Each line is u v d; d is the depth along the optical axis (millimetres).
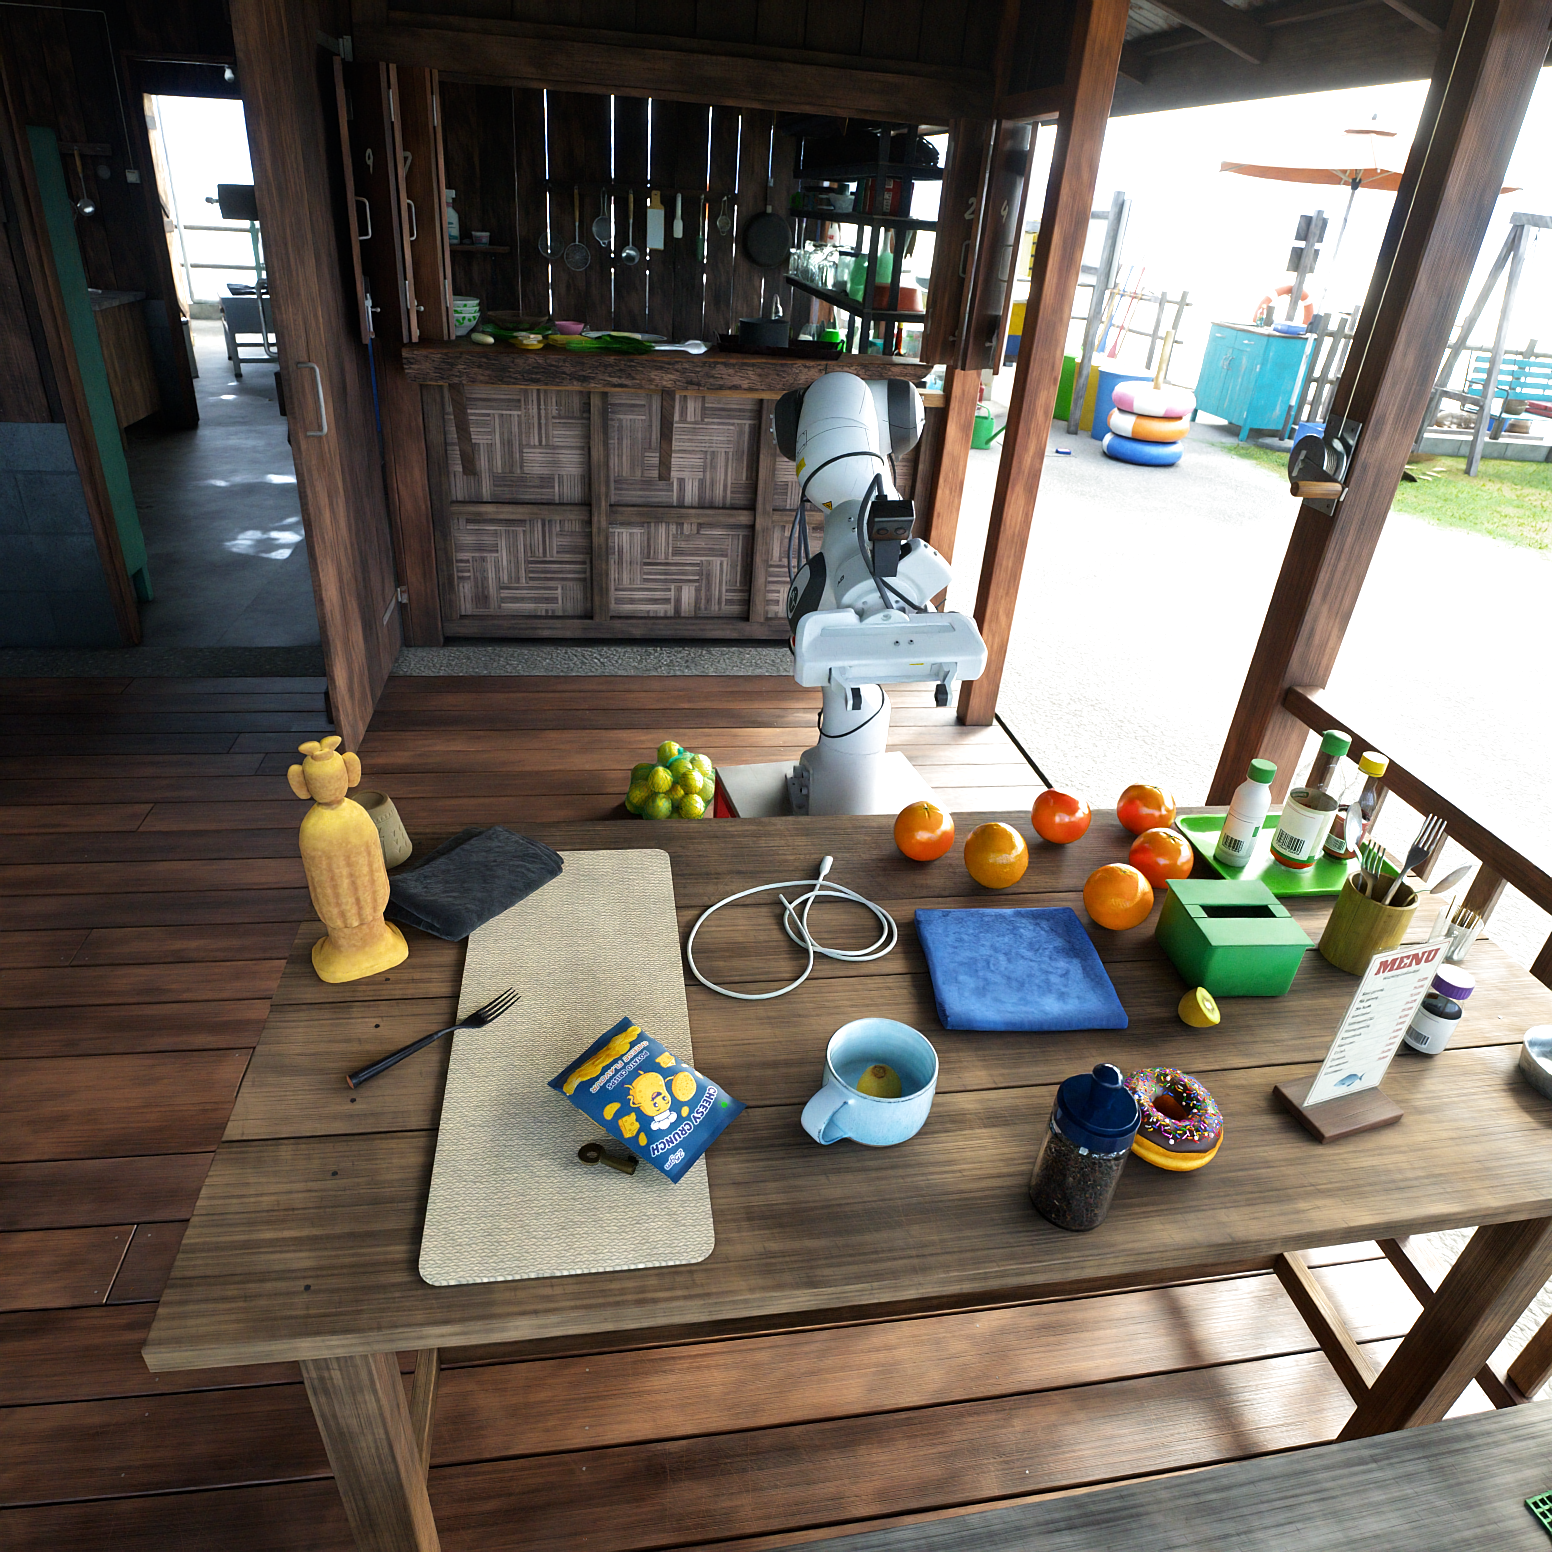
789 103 2958
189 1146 1721
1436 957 920
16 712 2998
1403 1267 1543
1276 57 3147
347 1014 1015
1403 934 1162
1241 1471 970
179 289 8790
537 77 2806
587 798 2810
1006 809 2923
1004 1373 1483
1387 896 1191
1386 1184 918
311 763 956
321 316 2563
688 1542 1263
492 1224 817
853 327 4536
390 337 2911
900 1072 989
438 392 3244
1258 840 1432
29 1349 1398
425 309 2958
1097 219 7866
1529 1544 921
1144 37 3841
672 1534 1268
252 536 4565
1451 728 3661
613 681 3485
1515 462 8973
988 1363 1495
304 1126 891
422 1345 751
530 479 3482
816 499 1320
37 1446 1289
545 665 3558
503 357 2942
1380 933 1153
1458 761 3422
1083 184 2599
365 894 1030
